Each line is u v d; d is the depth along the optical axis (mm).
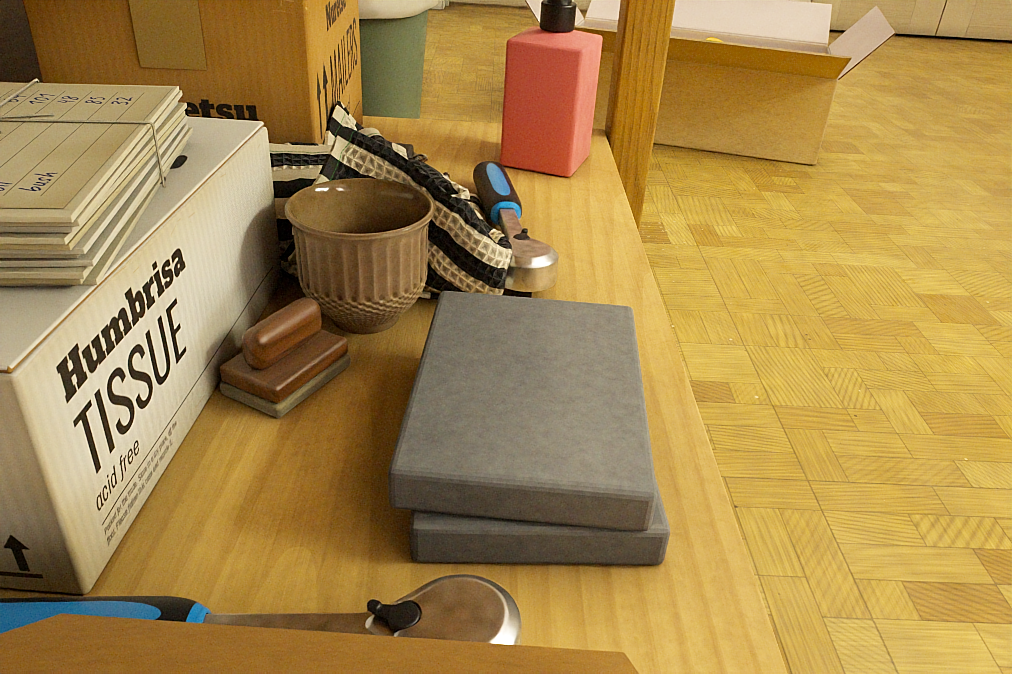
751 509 691
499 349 441
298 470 423
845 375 879
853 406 830
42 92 444
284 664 187
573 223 716
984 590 628
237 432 447
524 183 793
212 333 466
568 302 490
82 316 329
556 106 778
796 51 1274
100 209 350
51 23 574
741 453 755
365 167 553
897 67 2216
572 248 672
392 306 515
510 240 588
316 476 420
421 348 530
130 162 389
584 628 348
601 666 206
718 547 393
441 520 363
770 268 1096
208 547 375
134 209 386
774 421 800
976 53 2446
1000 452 777
